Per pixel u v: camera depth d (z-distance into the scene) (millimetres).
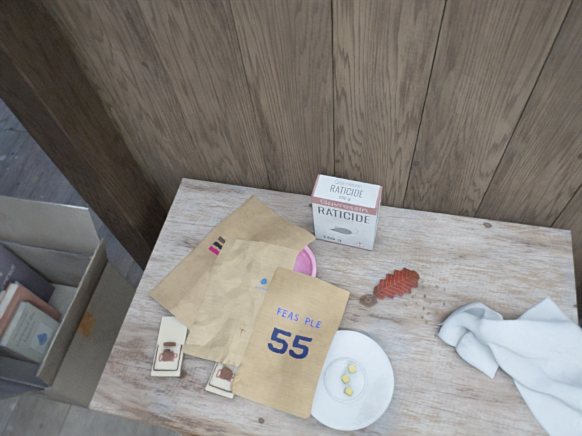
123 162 922
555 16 568
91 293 1069
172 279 879
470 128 749
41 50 675
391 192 935
